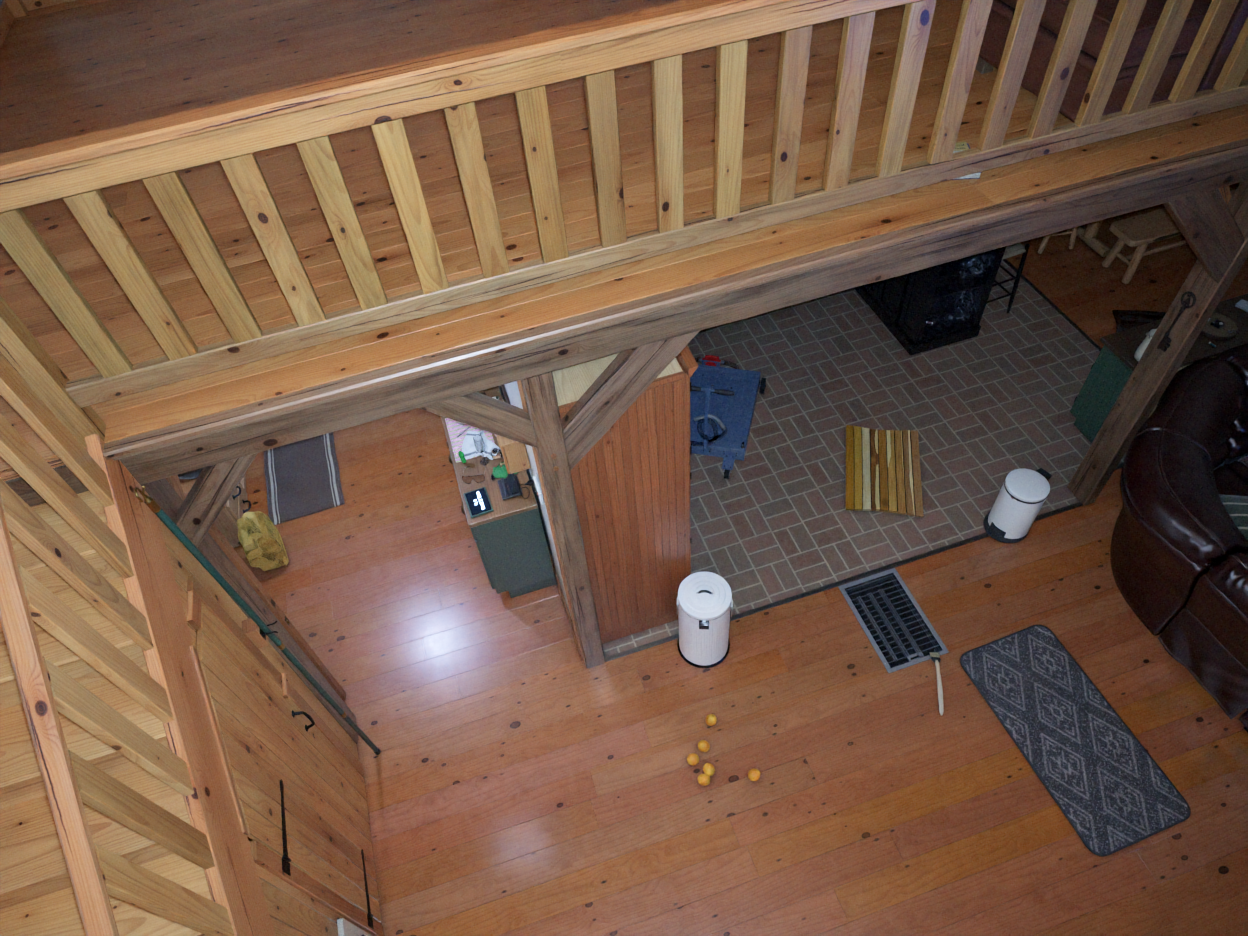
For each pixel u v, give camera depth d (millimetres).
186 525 3129
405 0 4946
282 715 3642
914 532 5429
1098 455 5180
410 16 4783
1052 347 6404
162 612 2785
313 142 2244
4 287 3359
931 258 3272
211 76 4492
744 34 2383
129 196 3740
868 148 3472
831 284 3212
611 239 2777
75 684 2164
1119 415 4912
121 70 4654
